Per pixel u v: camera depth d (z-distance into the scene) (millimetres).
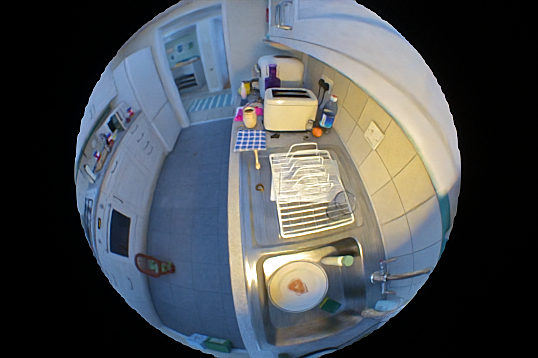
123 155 903
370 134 443
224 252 1151
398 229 311
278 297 411
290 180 519
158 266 780
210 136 2036
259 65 694
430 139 56
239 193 514
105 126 644
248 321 254
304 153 592
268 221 461
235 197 508
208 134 2066
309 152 603
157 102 1366
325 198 500
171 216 1326
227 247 1180
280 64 642
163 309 623
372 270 320
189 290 882
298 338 213
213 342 405
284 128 669
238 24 973
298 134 694
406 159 287
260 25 1024
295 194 513
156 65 1114
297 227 447
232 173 567
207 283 958
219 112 2421
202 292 893
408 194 282
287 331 283
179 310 694
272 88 618
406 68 51
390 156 362
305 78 992
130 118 1022
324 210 474
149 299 615
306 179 547
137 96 949
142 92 1006
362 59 109
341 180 545
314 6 117
